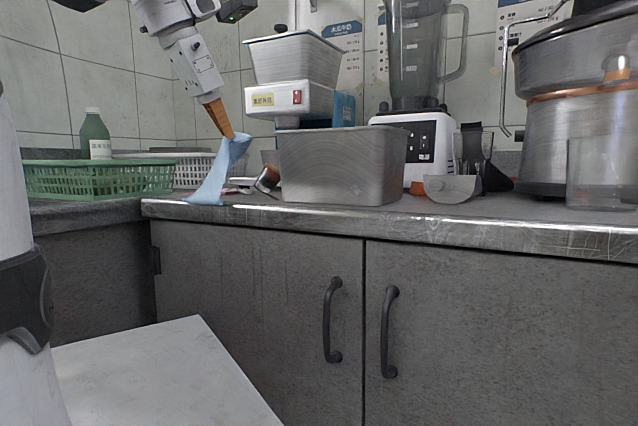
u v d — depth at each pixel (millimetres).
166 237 778
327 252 602
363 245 574
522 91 679
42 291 206
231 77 1445
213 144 1534
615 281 430
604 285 435
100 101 1328
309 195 654
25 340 197
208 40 1473
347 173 612
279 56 919
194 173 1126
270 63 936
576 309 451
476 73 1047
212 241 719
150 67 1496
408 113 864
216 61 1469
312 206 616
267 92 930
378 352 583
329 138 616
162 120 1561
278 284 658
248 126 1440
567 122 616
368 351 591
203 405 289
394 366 572
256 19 1358
